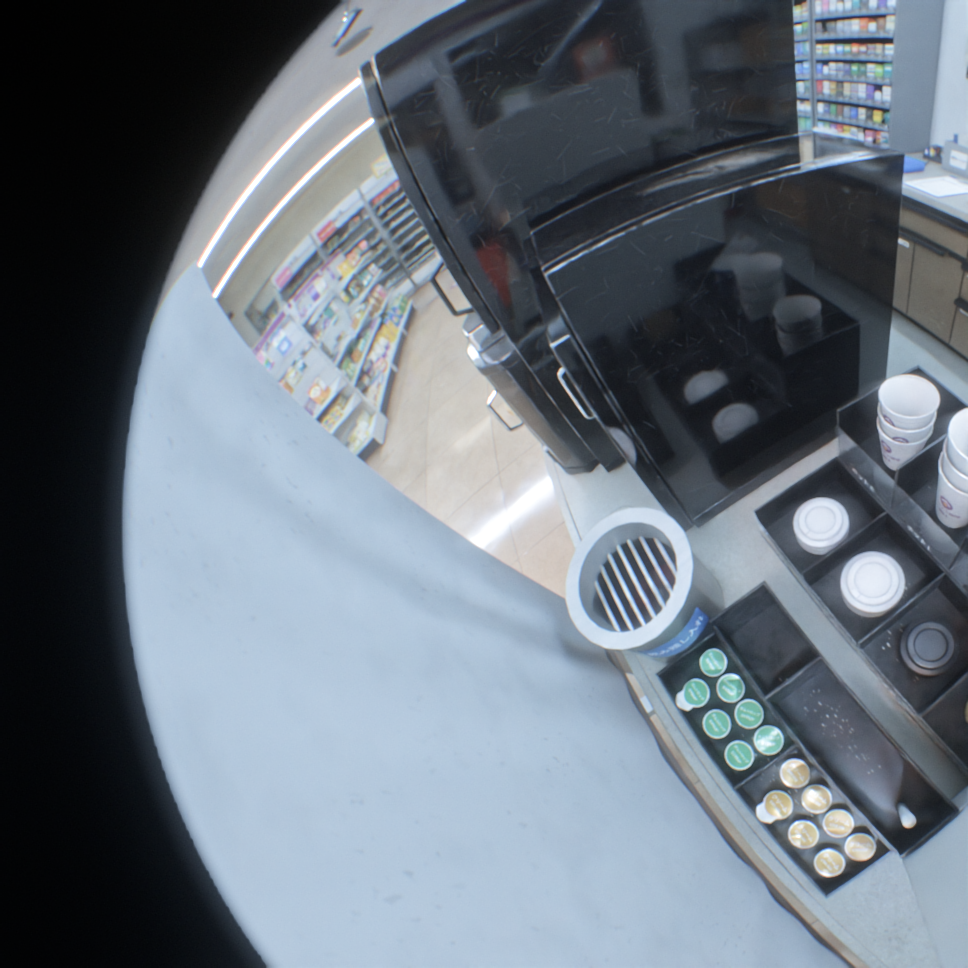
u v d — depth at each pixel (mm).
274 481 86
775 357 474
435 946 57
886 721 519
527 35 114
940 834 375
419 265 2843
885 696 534
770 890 478
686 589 428
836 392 609
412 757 138
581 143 259
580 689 434
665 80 254
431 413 1846
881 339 579
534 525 1497
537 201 278
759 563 614
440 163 160
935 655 517
